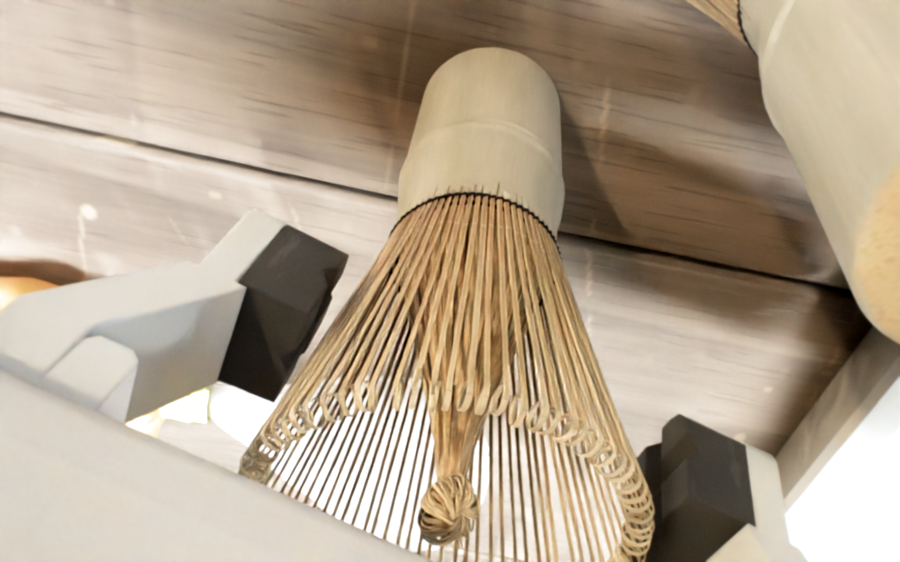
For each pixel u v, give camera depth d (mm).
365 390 131
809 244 200
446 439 108
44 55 183
